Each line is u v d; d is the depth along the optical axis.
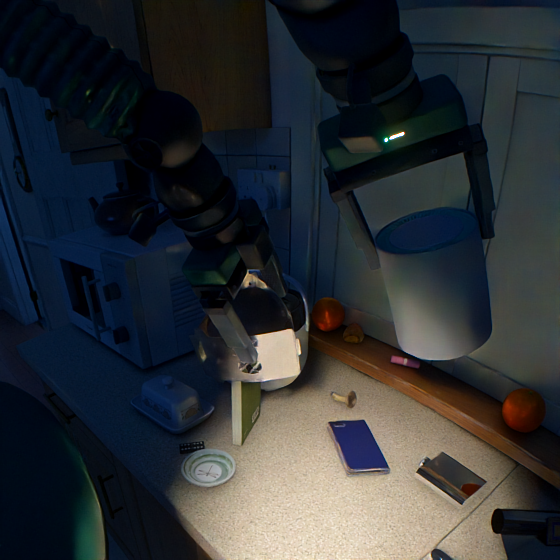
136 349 0.978
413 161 0.240
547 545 0.542
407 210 0.637
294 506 0.682
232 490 0.724
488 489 0.646
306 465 0.740
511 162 0.435
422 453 0.723
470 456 0.702
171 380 0.828
